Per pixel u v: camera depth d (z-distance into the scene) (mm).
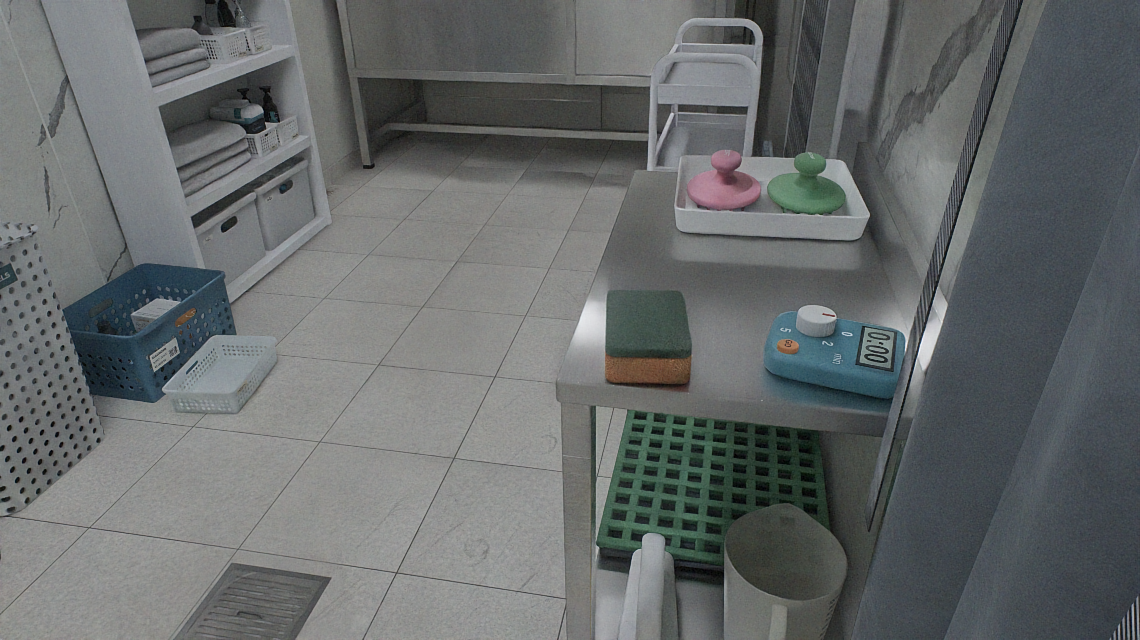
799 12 2114
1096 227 326
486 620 1394
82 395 1786
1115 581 280
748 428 1094
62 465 1754
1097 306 294
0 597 1465
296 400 2007
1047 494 297
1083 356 296
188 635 1380
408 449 1823
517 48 3251
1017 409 382
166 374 2030
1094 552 282
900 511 458
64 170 2082
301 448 1833
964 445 410
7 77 1837
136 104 2059
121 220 2266
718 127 2633
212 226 2392
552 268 2684
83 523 1630
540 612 1407
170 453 1826
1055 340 356
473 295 2512
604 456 1789
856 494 868
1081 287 338
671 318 584
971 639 379
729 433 1084
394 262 2745
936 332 546
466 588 1458
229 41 2401
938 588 458
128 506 1672
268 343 2153
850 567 868
